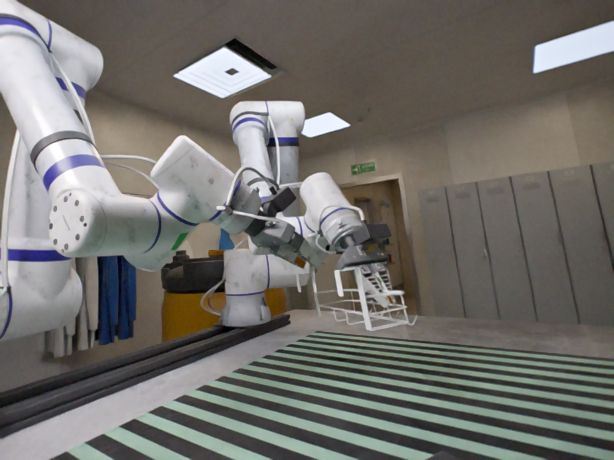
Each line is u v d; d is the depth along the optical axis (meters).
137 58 2.549
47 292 0.789
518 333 1.104
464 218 3.706
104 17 2.096
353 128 4.444
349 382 0.806
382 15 2.266
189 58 2.599
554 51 2.854
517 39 2.663
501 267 3.474
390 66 2.935
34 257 0.772
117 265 2.369
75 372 0.899
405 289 8.045
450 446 0.533
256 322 1.290
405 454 0.521
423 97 3.628
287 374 0.886
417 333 1.188
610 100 3.475
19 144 0.766
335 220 0.816
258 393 0.781
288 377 0.865
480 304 3.554
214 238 3.888
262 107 1.299
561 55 2.928
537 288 3.292
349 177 5.093
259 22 2.246
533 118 3.837
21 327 0.749
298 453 0.542
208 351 1.096
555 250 3.235
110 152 3.026
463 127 4.246
